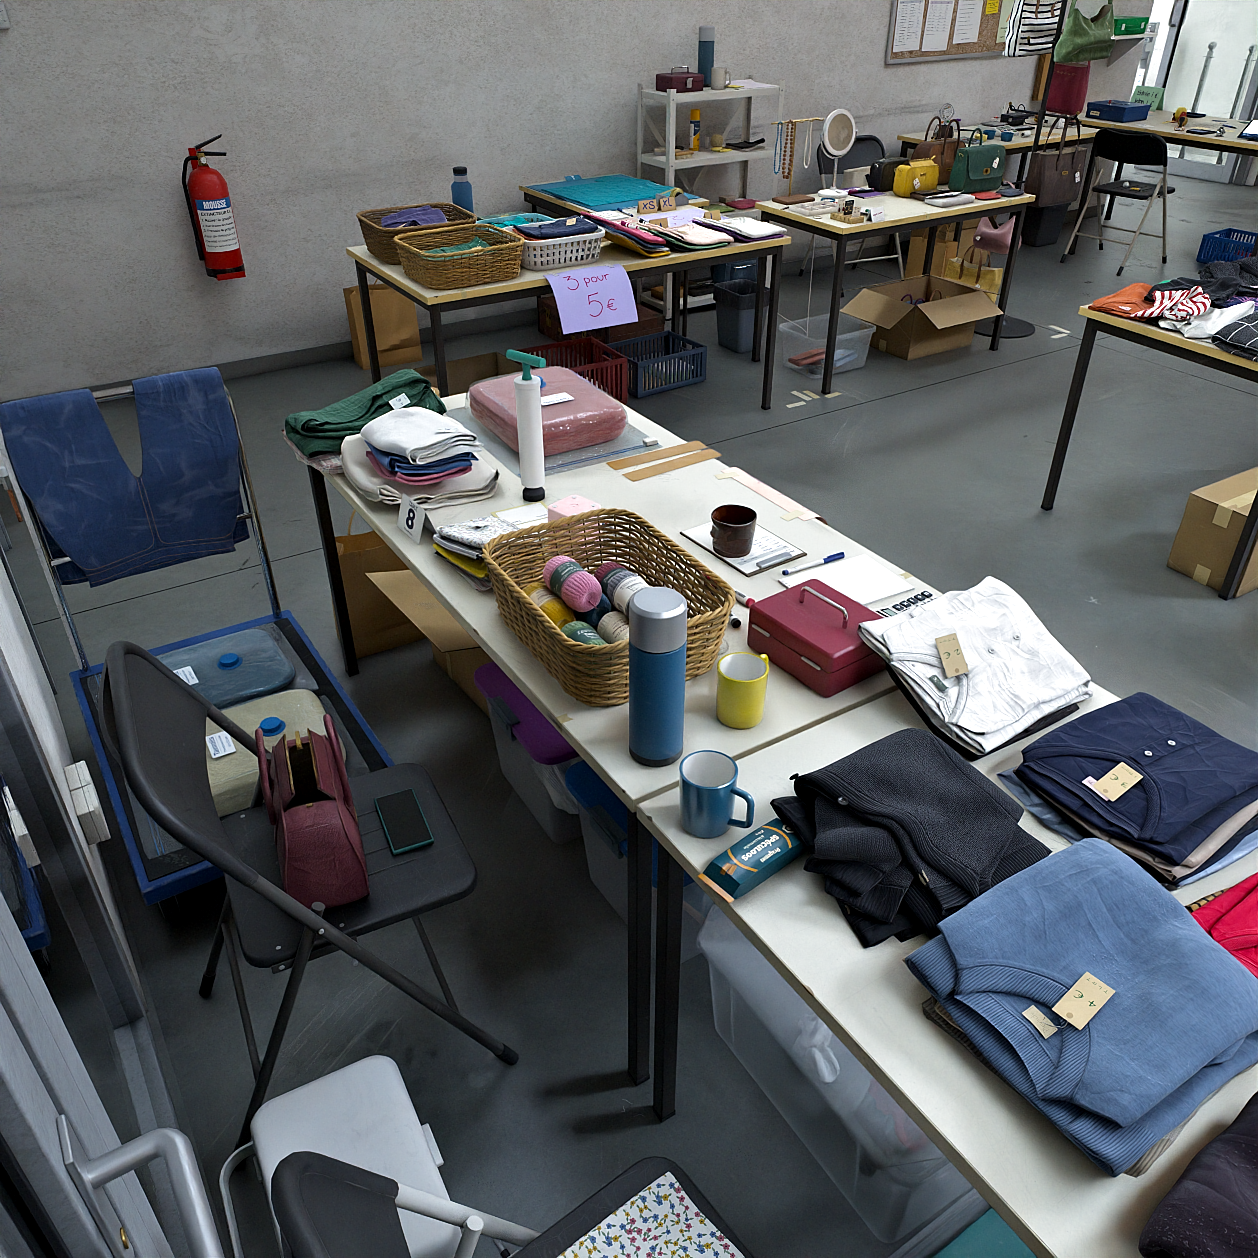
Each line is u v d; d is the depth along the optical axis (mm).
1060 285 6350
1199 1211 947
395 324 5084
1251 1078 1145
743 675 1670
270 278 4898
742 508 2104
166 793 1489
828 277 6504
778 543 2133
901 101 6392
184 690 1776
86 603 3337
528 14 4969
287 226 4831
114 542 2610
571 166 5439
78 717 2854
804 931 1309
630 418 2692
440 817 1899
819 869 1342
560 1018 2065
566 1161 1827
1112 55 7139
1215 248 6841
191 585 3430
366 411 2529
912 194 4897
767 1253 1701
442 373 3762
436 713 2870
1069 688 1644
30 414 2383
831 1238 1721
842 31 5938
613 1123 1884
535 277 3788
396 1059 1990
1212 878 1385
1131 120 6804
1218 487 3421
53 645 3141
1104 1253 994
